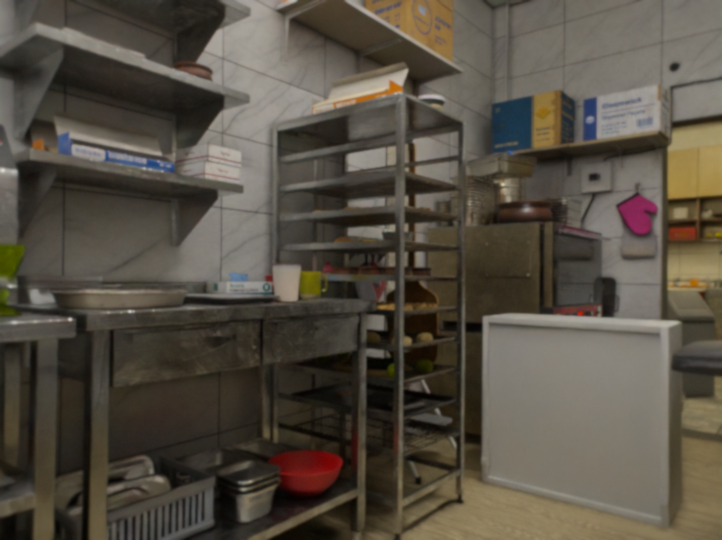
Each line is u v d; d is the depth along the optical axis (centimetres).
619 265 359.1
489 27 407.6
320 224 267.1
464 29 378.2
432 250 233.9
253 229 234.9
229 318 149.0
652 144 343.9
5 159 132.6
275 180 239.3
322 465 201.8
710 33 330.0
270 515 172.3
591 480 230.2
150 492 168.4
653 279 346.7
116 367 127.7
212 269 218.8
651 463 216.9
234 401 227.2
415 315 252.2
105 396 125.5
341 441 216.8
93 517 123.5
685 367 177.3
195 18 194.1
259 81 237.5
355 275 213.5
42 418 113.5
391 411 214.9
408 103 207.7
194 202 197.8
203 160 183.0
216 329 145.5
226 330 148.0
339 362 236.9
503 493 243.4
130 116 192.6
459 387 232.8
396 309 198.1
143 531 146.5
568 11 382.4
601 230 366.4
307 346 176.1
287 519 169.6
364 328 198.2
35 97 157.8
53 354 115.0
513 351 251.0
